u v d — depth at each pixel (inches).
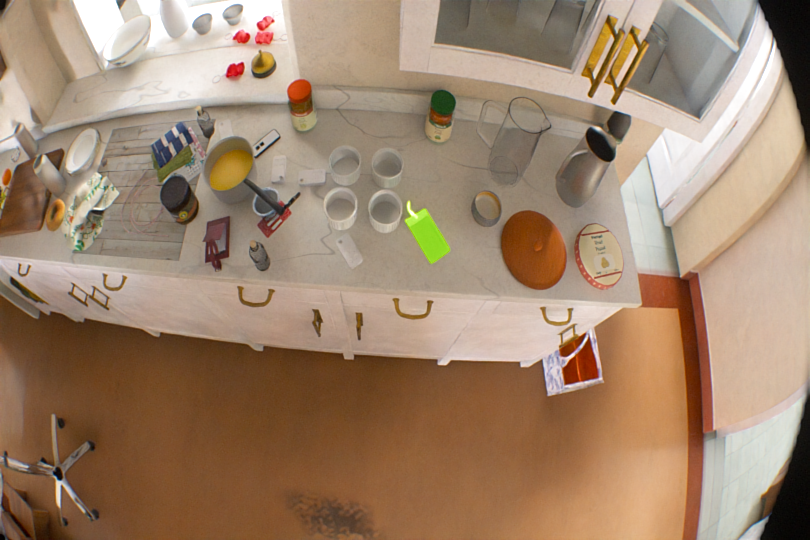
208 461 61.45
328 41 35.64
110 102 41.49
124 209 37.96
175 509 57.73
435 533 59.13
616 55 20.24
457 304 40.96
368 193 39.35
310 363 68.49
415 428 65.30
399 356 64.35
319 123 42.28
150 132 41.72
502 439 64.84
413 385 67.83
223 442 62.84
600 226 38.12
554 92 24.27
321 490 61.12
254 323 53.08
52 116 41.45
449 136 41.22
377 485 61.80
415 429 65.24
